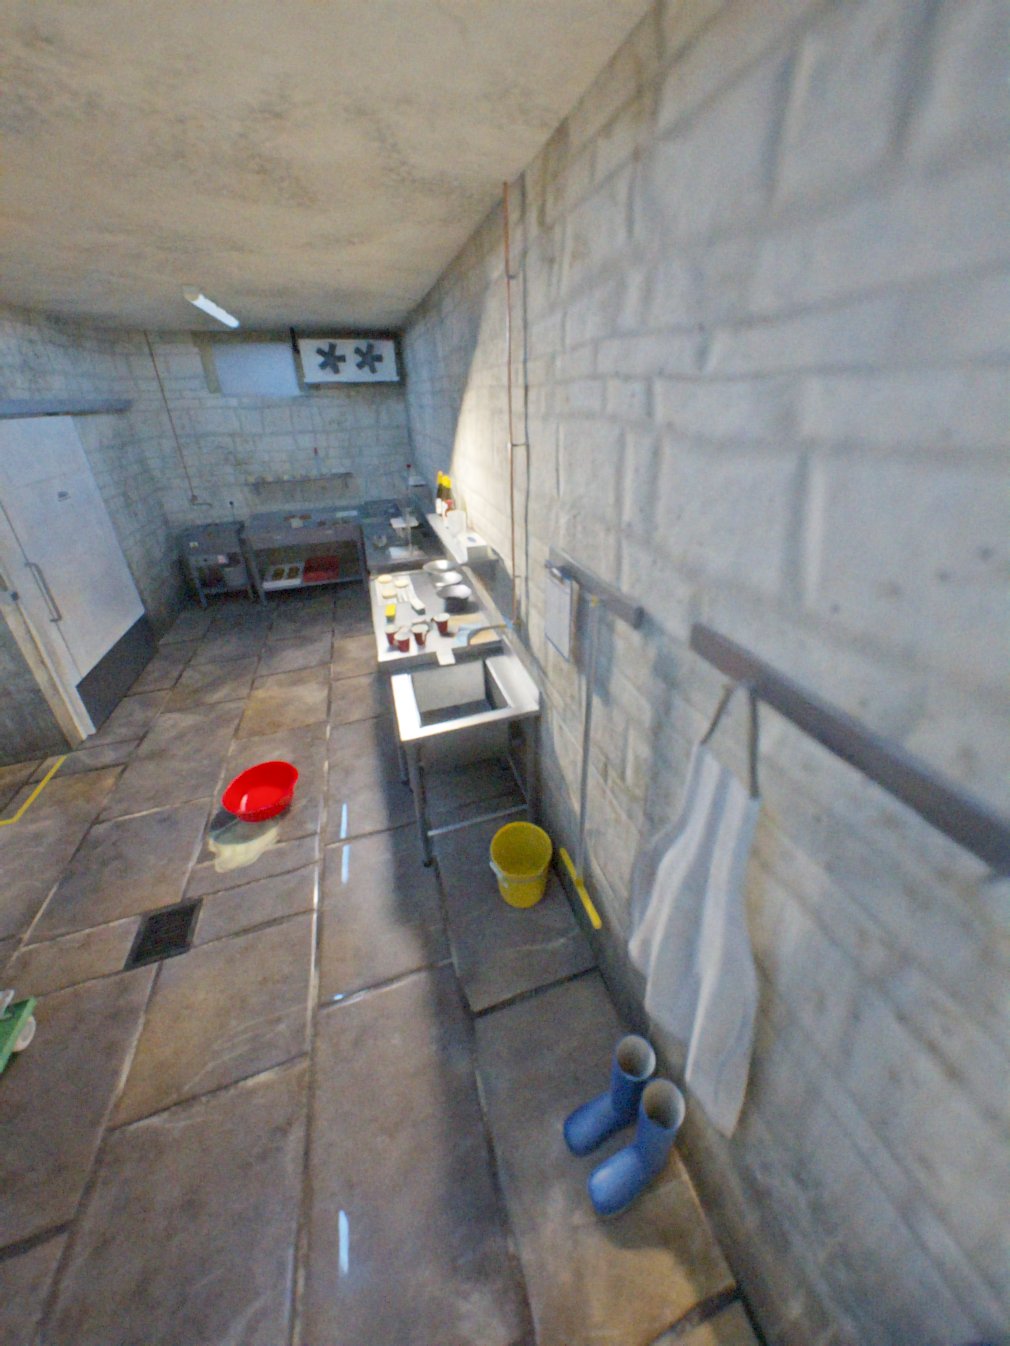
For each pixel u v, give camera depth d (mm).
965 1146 644
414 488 4426
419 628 2699
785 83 666
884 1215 793
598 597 1411
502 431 2155
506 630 2601
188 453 5135
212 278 2748
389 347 4983
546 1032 1735
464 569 3541
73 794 2855
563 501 1618
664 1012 1314
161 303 3401
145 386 4801
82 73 1017
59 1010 1838
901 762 627
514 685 2344
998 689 536
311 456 5514
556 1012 1790
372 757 3080
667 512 1069
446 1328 1190
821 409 684
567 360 1426
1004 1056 583
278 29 911
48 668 3082
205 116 1183
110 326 4345
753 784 858
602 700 1546
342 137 1297
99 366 4349
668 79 877
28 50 947
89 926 2132
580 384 1373
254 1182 1421
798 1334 1054
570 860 1932
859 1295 870
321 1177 1426
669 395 1004
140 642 4163
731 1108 1098
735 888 950
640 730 1339
